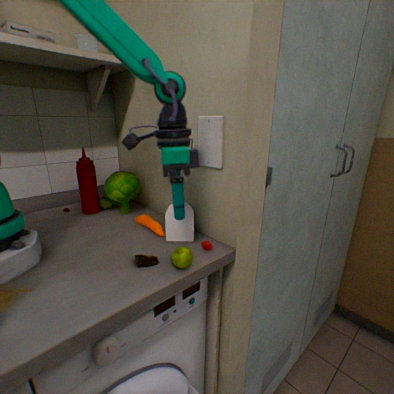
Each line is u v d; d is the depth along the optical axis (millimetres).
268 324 815
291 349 1084
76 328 336
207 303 659
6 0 626
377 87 1012
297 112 601
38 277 445
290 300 910
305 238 857
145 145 761
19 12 647
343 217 1146
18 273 447
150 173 774
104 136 868
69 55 583
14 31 543
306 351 1270
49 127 747
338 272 1362
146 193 821
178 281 444
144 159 784
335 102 749
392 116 1126
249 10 412
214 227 597
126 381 501
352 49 738
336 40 651
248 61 433
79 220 704
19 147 708
